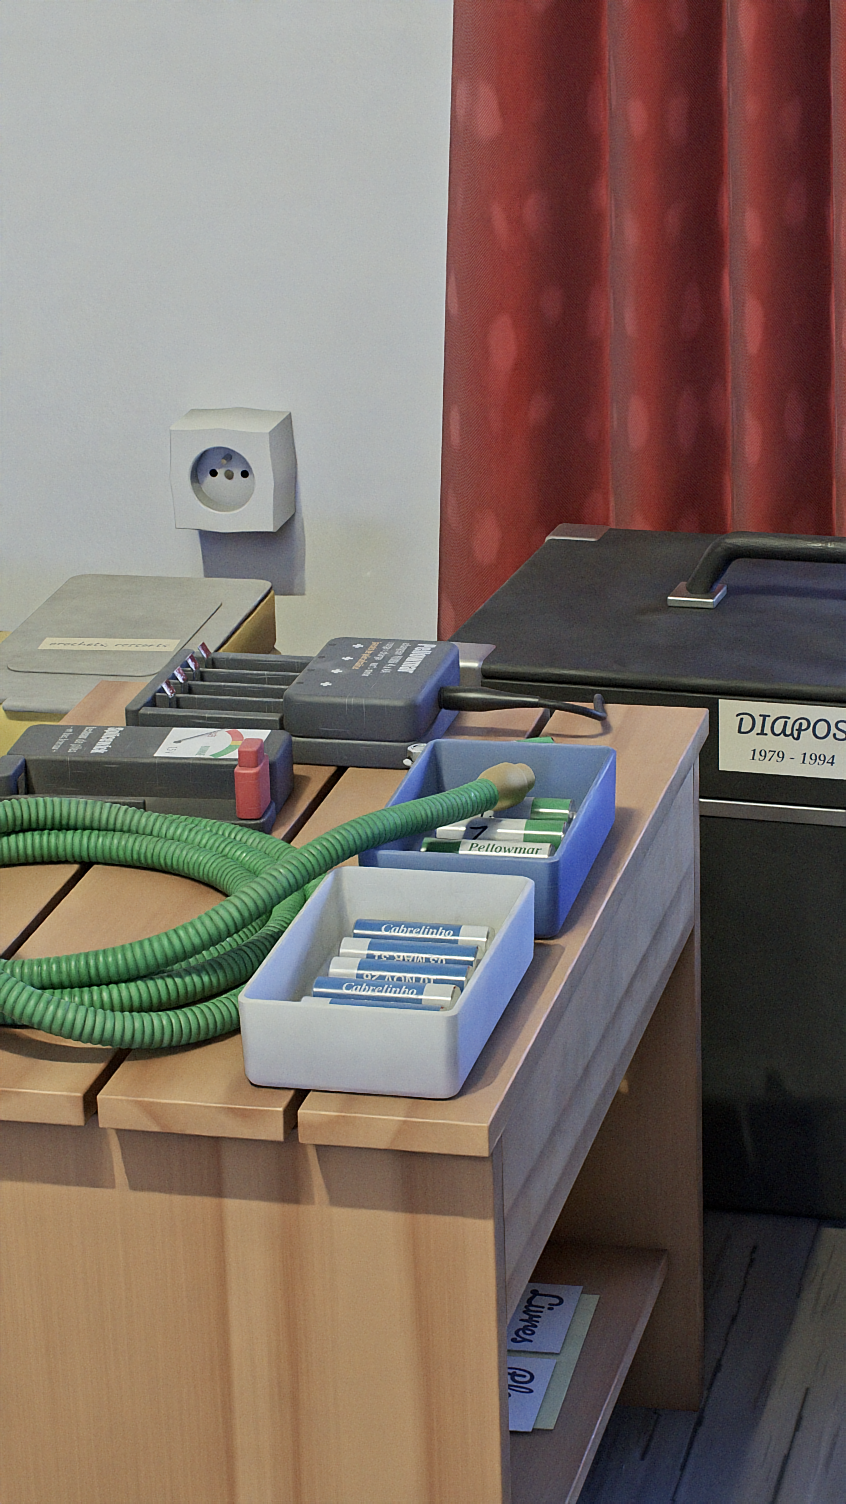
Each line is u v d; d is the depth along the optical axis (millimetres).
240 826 1456
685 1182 1653
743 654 1810
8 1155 1285
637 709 1608
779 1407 1692
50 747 1513
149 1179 1275
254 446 2202
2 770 1488
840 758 1769
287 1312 1280
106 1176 1279
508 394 2087
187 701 1583
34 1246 1295
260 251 2210
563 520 2139
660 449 2081
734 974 1822
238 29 2170
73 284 2245
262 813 1475
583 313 2113
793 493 2091
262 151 2190
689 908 1596
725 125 2076
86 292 2245
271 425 2209
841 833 1781
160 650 1914
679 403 2084
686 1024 1628
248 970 1336
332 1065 1245
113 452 2274
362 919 1345
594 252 2110
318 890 1335
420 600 2258
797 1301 1785
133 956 1308
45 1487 1327
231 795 1495
